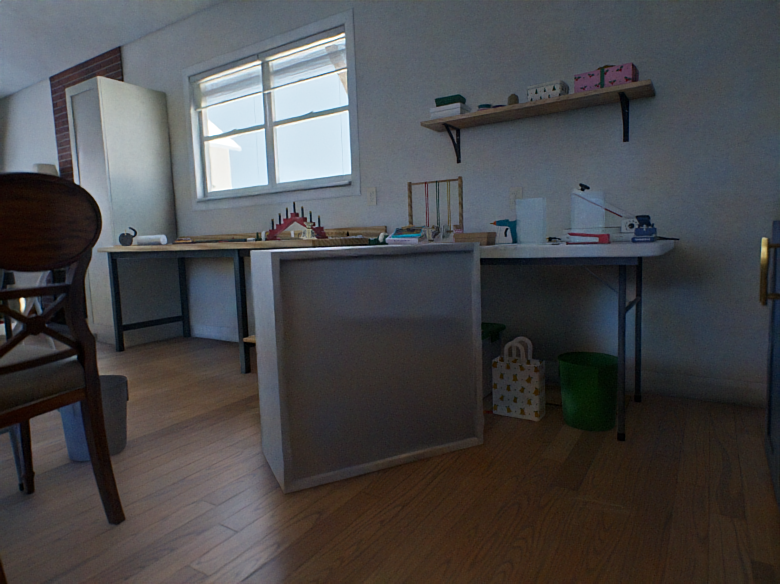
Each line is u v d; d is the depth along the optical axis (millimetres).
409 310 1716
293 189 3470
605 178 2397
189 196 4157
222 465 1772
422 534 1317
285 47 3425
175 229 4278
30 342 4316
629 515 1373
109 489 1423
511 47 2579
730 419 2031
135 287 3993
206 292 4163
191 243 3163
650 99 2262
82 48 4500
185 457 1851
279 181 3715
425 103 2880
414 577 1153
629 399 2291
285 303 1529
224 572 1196
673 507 1409
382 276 1663
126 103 3903
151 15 3903
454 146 2761
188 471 1735
